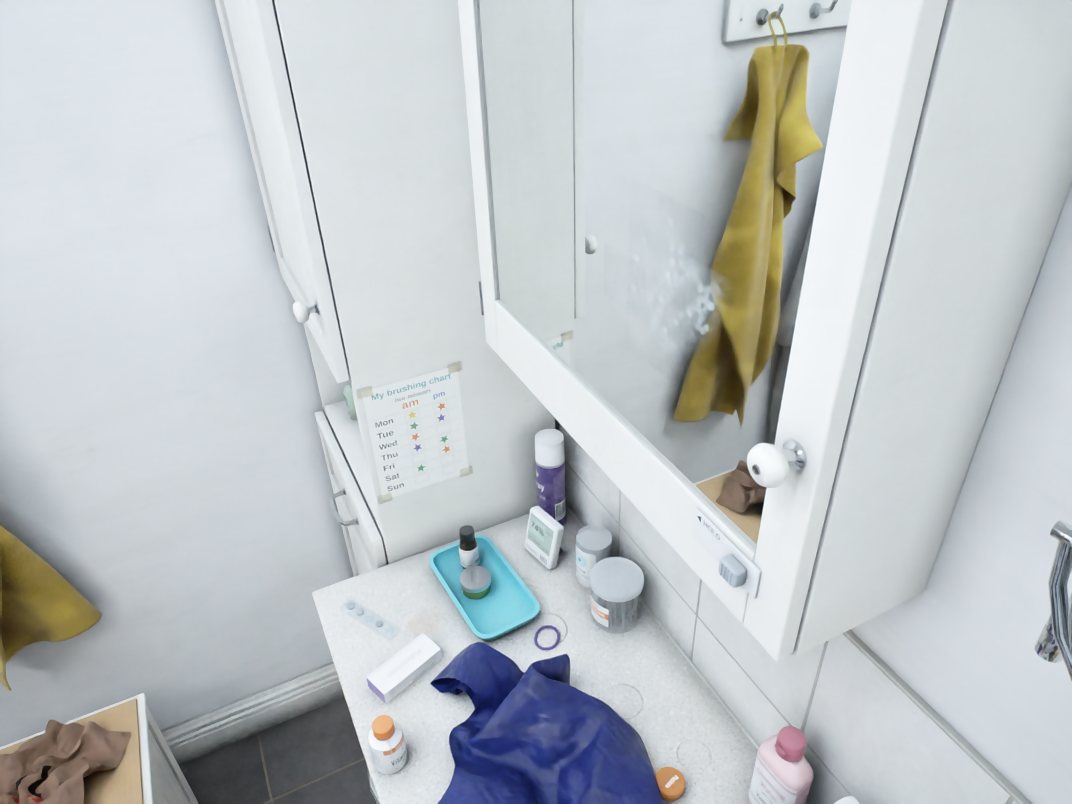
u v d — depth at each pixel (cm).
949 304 47.3
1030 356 52.4
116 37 114.2
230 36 114.5
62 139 117.4
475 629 114.8
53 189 120.1
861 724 79.2
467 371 117.7
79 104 116.2
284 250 130.3
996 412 56.0
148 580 162.7
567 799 94.0
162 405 145.2
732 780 96.6
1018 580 58.2
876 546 58.8
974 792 67.3
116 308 133.0
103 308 132.0
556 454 125.5
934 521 61.2
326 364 152.4
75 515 148.2
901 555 61.6
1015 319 51.6
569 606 120.6
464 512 132.1
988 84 39.2
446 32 91.8
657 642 114.4
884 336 45.9
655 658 112.1
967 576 62.5
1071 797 59.3
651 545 112.6
